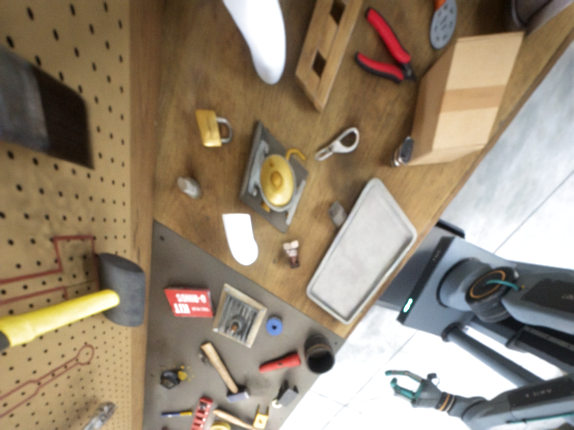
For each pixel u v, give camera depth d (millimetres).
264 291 571
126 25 237
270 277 548
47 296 268
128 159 307
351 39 324
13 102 142
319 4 289
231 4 264
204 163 400
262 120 370
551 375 2144
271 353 712
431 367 1927
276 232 483
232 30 311
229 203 442
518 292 501
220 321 568
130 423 710
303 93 354
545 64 354
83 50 209
